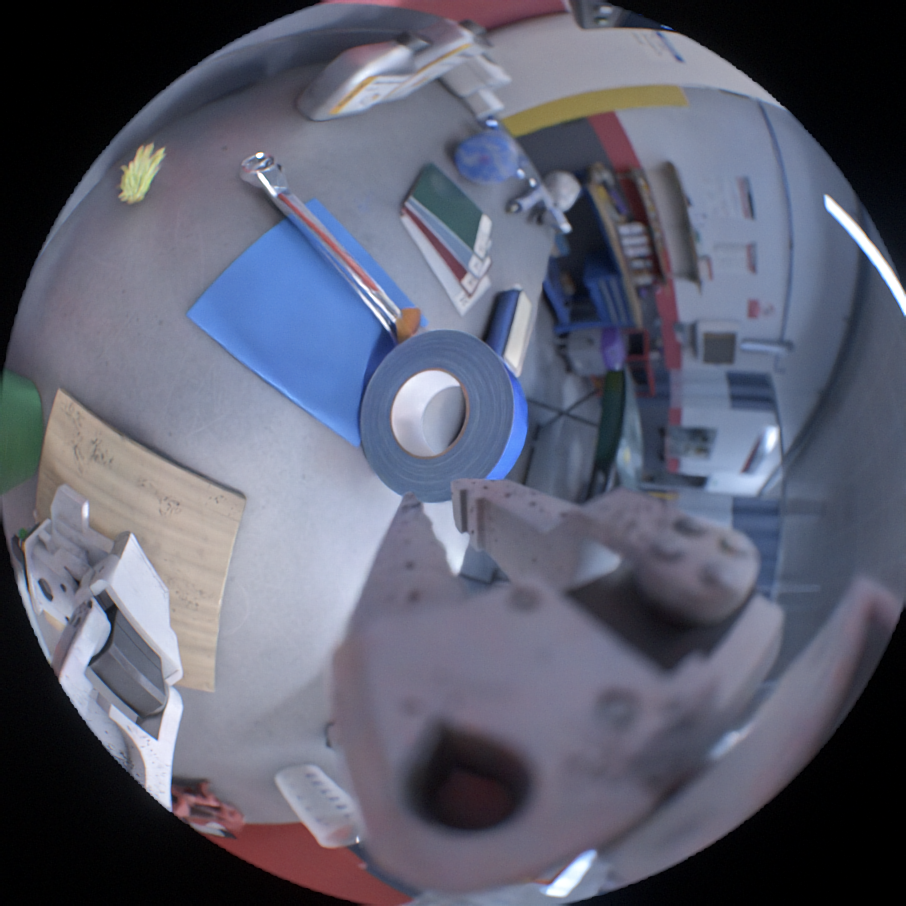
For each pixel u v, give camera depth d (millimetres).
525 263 504
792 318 1545
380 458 246
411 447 248
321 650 232
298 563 223
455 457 218
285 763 160
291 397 212
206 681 125
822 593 1367
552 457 2906
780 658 1766
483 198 396
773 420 2939
